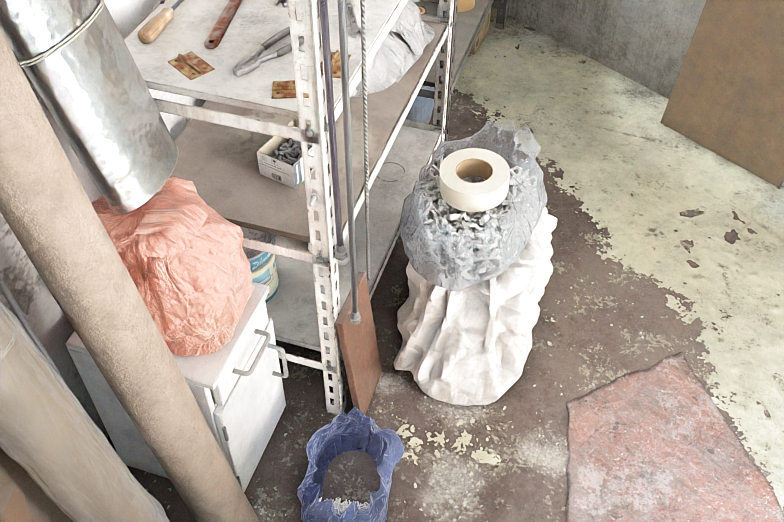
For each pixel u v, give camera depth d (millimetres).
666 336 2079
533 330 2089
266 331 1580
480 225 1784
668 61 2709
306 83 1232
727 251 2288
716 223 2366
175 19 1521
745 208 2410
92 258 1111
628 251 2285
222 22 1497
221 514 1568
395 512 1746
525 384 1975
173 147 1360
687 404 1935
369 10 1547
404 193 2150
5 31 1065
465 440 1867
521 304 1748
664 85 2769
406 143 2295
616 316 2123
